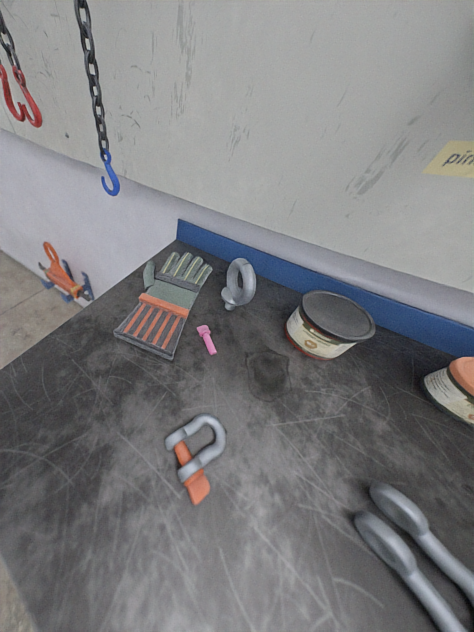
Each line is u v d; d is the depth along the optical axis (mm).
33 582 211
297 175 344
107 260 927
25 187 973
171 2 325
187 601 208
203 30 320
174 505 244
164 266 486
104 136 442
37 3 441
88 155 578
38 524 232
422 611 221
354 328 335
